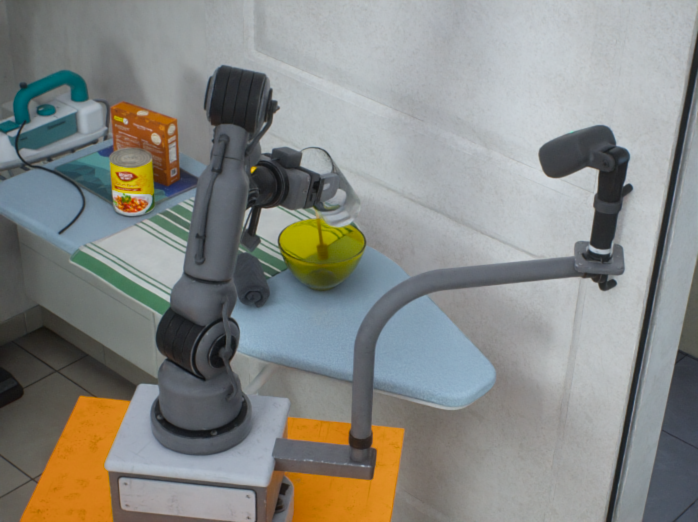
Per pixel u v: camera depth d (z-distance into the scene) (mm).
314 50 2481
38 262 3390
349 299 2301
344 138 2521
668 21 1962
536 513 2616
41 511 1862
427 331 2234
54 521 1847
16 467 3225
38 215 2476
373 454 1728
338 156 2553
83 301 3324
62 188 2561
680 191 2137
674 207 2157
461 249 2444
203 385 1671
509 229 2341
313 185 1967
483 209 2362
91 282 3260
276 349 2172
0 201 2513
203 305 1619
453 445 2690
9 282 3553
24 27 3171
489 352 2508
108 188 2563
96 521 1852
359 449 1699
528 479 2584
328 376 2158
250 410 1749
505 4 2148
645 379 2351
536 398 2477
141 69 2939
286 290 2314
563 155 1574
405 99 2381
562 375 2417
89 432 2006
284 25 2506
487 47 2209
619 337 2277
